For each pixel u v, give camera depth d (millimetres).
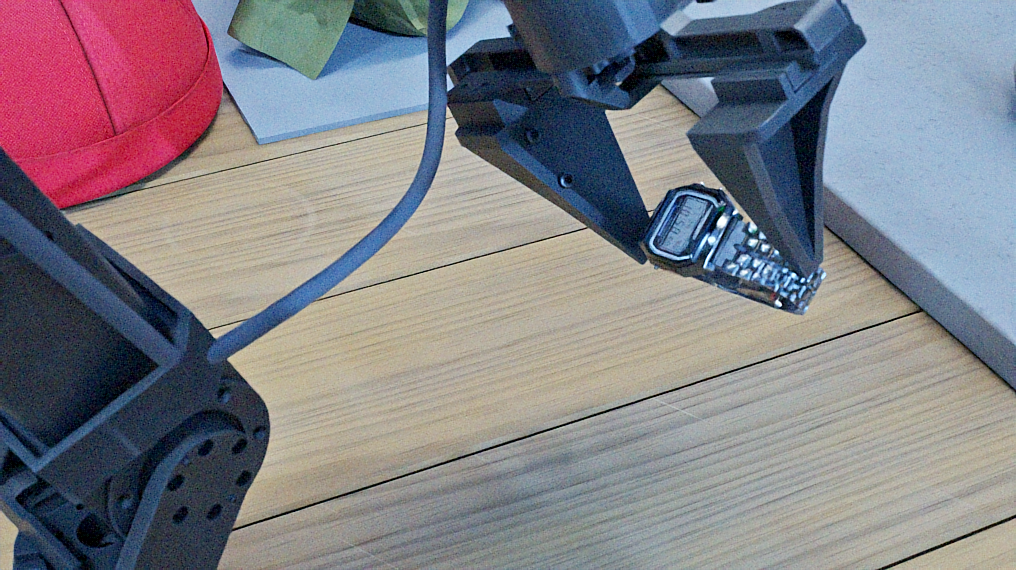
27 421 430
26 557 502
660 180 833
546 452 661
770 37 457
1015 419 683
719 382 700
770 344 722
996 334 698
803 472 654
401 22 918
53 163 780
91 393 439
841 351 719
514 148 553
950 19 936
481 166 841
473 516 629
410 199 539
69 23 780
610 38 486
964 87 869
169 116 818
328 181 826
